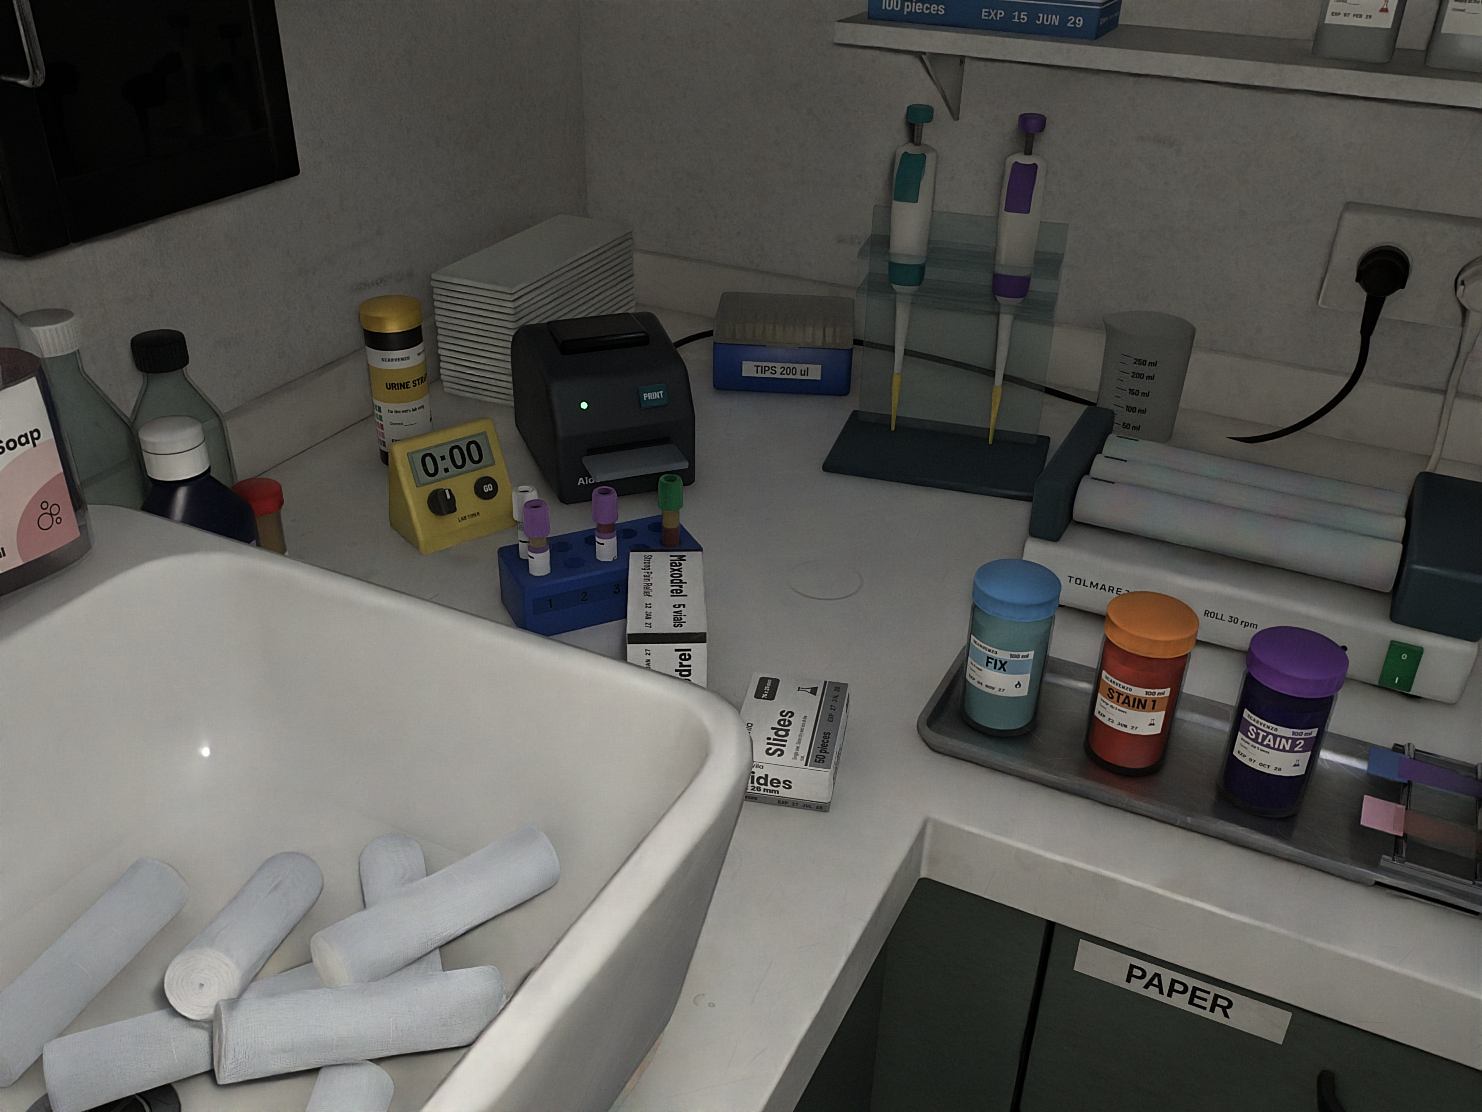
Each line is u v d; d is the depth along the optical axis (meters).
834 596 0.884
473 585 0.886
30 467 0.565
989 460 1.053
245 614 0.628
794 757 0.689
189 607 0.625
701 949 0.612
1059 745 0.748
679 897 0.471
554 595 0.821
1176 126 1.082
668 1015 0.543
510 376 1.125
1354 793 0.717
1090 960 0.718
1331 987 0.632
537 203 1.289
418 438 0.912
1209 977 0.687
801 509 0.991
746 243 1.308
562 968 0.406
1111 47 0.961
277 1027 0.460
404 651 0.591
